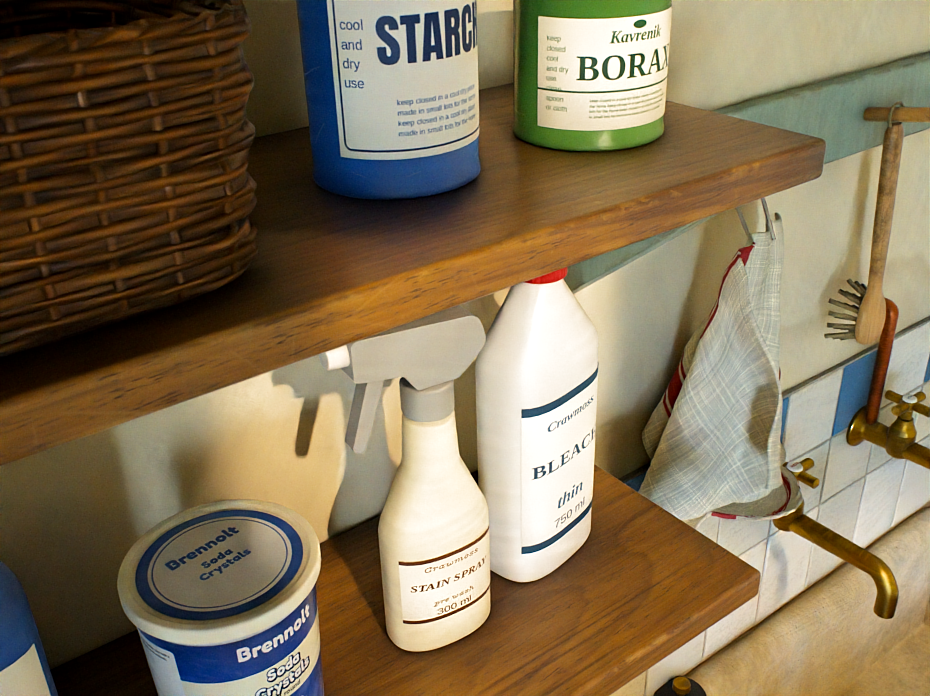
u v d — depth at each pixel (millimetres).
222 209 372
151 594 518
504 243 432
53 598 628
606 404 909
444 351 560
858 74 936
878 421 1257
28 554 606
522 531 674
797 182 550
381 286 398
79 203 333
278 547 548
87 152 328
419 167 478
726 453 903
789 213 976
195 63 336
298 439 702
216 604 509
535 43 530
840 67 937
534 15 524
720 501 929
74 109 318
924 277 1207
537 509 668
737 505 933
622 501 781
